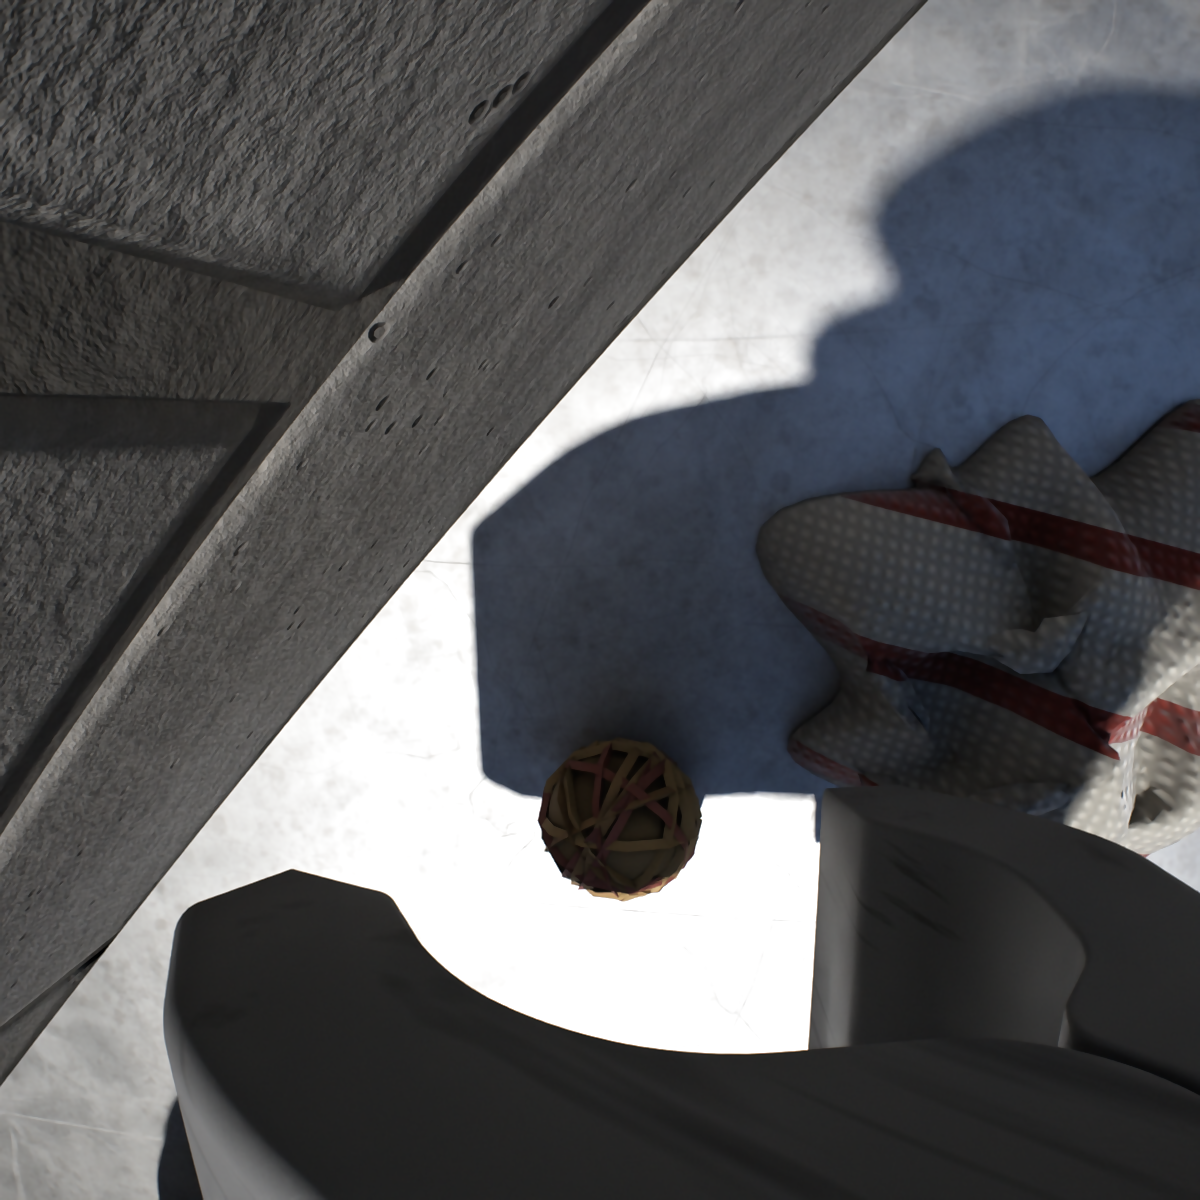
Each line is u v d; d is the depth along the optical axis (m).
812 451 0.209
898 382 0.204
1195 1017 0.070
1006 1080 0.065
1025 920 0.096
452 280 0.109
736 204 0.210
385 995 0.081
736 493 0.213
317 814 0.241
